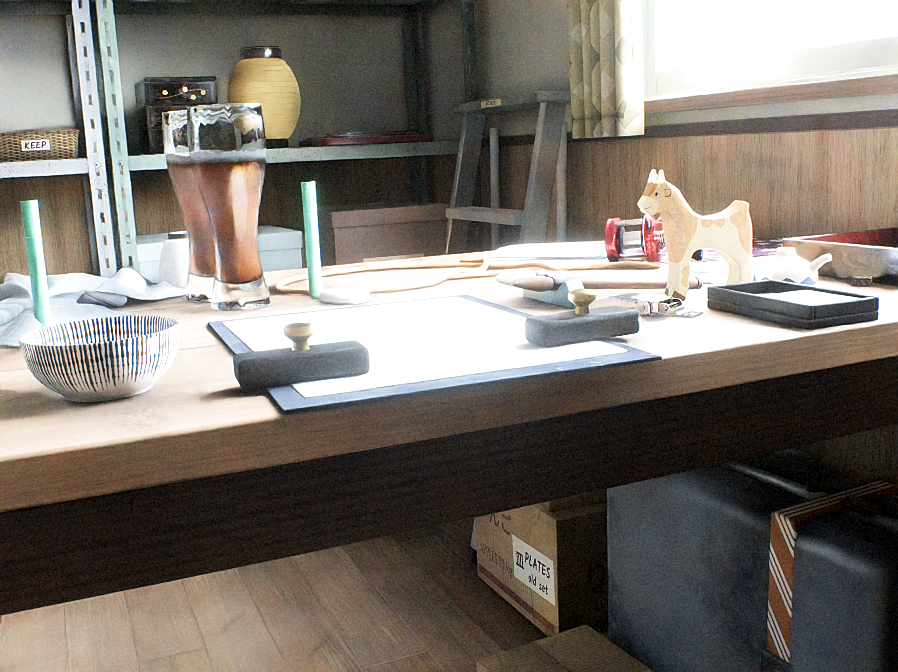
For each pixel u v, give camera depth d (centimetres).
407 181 271.5
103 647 171.8
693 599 126.7
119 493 57.6
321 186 261.4
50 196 233.6
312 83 256.1
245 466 56.0
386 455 64.5
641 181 177.9
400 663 162.5
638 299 83.8
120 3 231.7
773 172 145.4
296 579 197.3
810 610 107.4
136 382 61.6
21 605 56.2
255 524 61.5
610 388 65.8
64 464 51.8
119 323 68.6
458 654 164.6
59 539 56.5
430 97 266.9
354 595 188.9
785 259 91.8
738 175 152.9
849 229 132.8
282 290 107.8
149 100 208.4
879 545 100.9
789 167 142.1
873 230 112.3
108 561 57.9
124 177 201.8
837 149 133.0
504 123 227.1
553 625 166.4
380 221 230.9
